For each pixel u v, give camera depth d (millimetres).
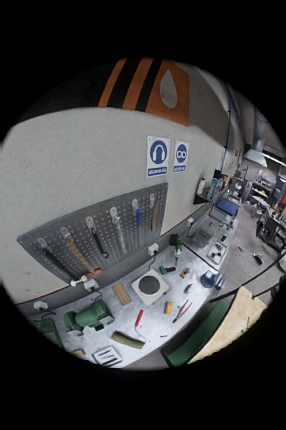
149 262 996
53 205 272
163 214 692
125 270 826
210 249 1058
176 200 752
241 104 673
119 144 315
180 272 886
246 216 3041
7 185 132
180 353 448
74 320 379
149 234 749
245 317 367
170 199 692
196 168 721
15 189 158
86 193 336
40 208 243
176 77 210
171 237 986
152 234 778
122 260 707
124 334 435
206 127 544
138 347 323
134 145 350
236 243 2063
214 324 680
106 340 372
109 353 279
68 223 320
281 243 1352
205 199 831
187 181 724
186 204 909
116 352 285
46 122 136
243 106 692
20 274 230
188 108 365
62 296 486
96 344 326
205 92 337
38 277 312
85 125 213
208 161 811
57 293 443
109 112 226
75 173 277
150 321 531
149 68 148
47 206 259
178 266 942
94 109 195
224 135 821
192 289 728
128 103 233
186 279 818
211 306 1051
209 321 743
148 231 681
